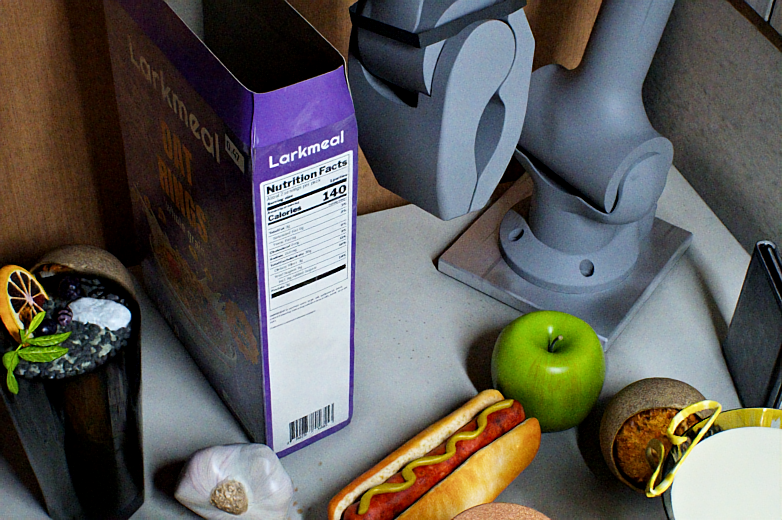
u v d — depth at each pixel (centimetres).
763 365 83.6
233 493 75.9
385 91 70.0
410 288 95.1
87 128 91.8
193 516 79.6
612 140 85.4
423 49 65.1
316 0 91.6
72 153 92.7
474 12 66.3
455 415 80.7
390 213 101.2
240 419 84.3
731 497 61.8
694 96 105.7
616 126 85.6
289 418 80.7
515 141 71.0
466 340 91.4
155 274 89.2
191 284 82.3
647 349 91.4
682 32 105.2
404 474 76.5
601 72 85.0
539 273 93.2
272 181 66.8
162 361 88.9
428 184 69.7
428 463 77.4
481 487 77.4
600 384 83.4
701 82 104.2
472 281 94.8
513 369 82.1
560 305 92.4
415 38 64.6
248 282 72.5
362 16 67.2
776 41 93.4
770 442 64.4
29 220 95.4
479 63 66.2
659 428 78.6
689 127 107.6
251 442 84.0
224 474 76.2
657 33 83.7
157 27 70.8
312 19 92.6
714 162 105.1
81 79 88.9
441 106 66.1
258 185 66.5
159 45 71.0
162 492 80.8
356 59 70.4
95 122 91.7
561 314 84.5
